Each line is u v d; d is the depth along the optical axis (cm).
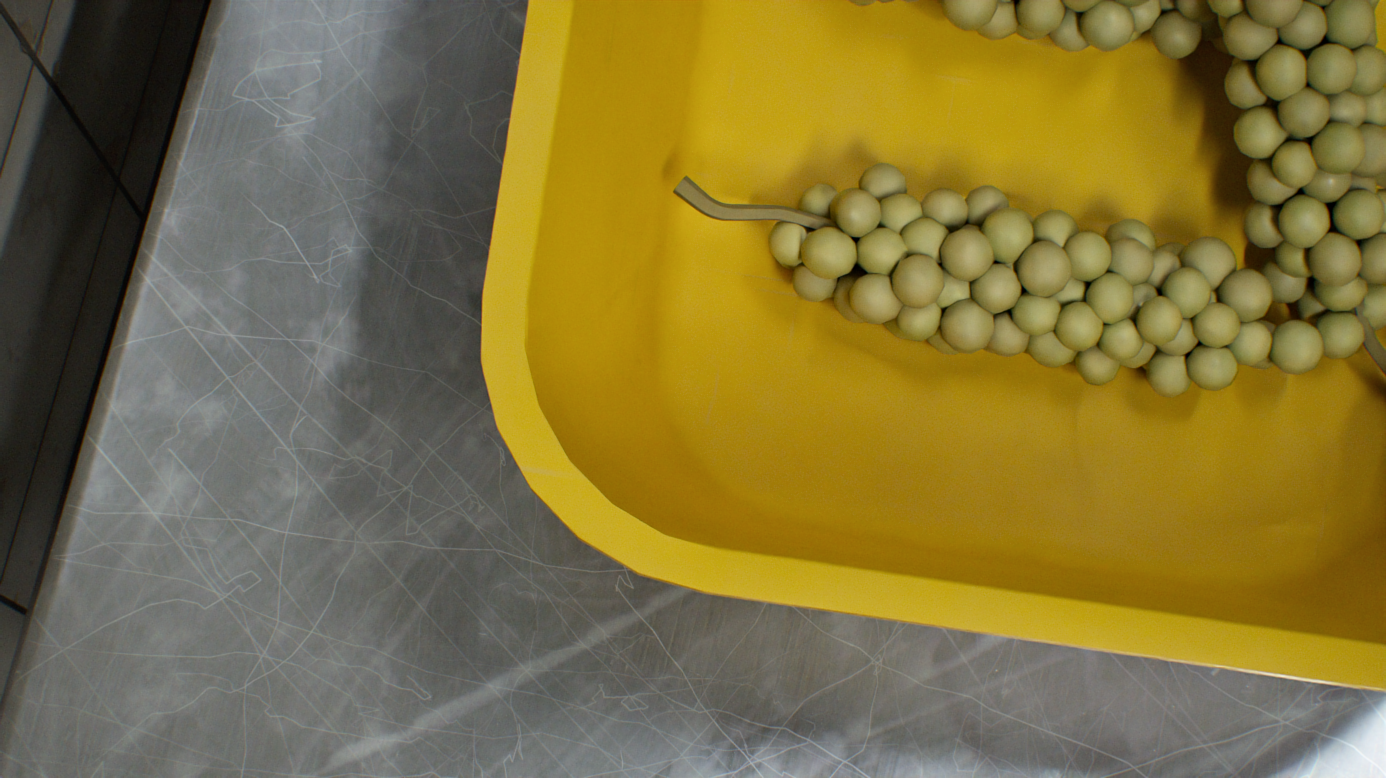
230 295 79.6
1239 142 76.3
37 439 109.2
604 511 65.7
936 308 77.0
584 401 70.3
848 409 79.0
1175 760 78.0
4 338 101.3
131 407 79.1
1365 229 76.2
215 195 80.1
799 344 79.2
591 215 71.2
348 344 79.5
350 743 77.7
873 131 80.2
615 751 77.8
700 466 78.2
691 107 79.9
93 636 78.0
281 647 78.1
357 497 78.8
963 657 78.3
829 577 65.5
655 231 77.9
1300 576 78.0
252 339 79.4
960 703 78.1
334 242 79.9
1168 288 76.5
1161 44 78.6
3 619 110.8
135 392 79.1
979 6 77.8
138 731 77.6
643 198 76.2
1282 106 75.4
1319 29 75.1
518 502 78.8
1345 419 79.1
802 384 79.1
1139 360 77.5
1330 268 76.3
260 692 77.9
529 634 78.2
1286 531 78.6
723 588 65.4
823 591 65.5
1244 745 78.1
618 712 77.9
